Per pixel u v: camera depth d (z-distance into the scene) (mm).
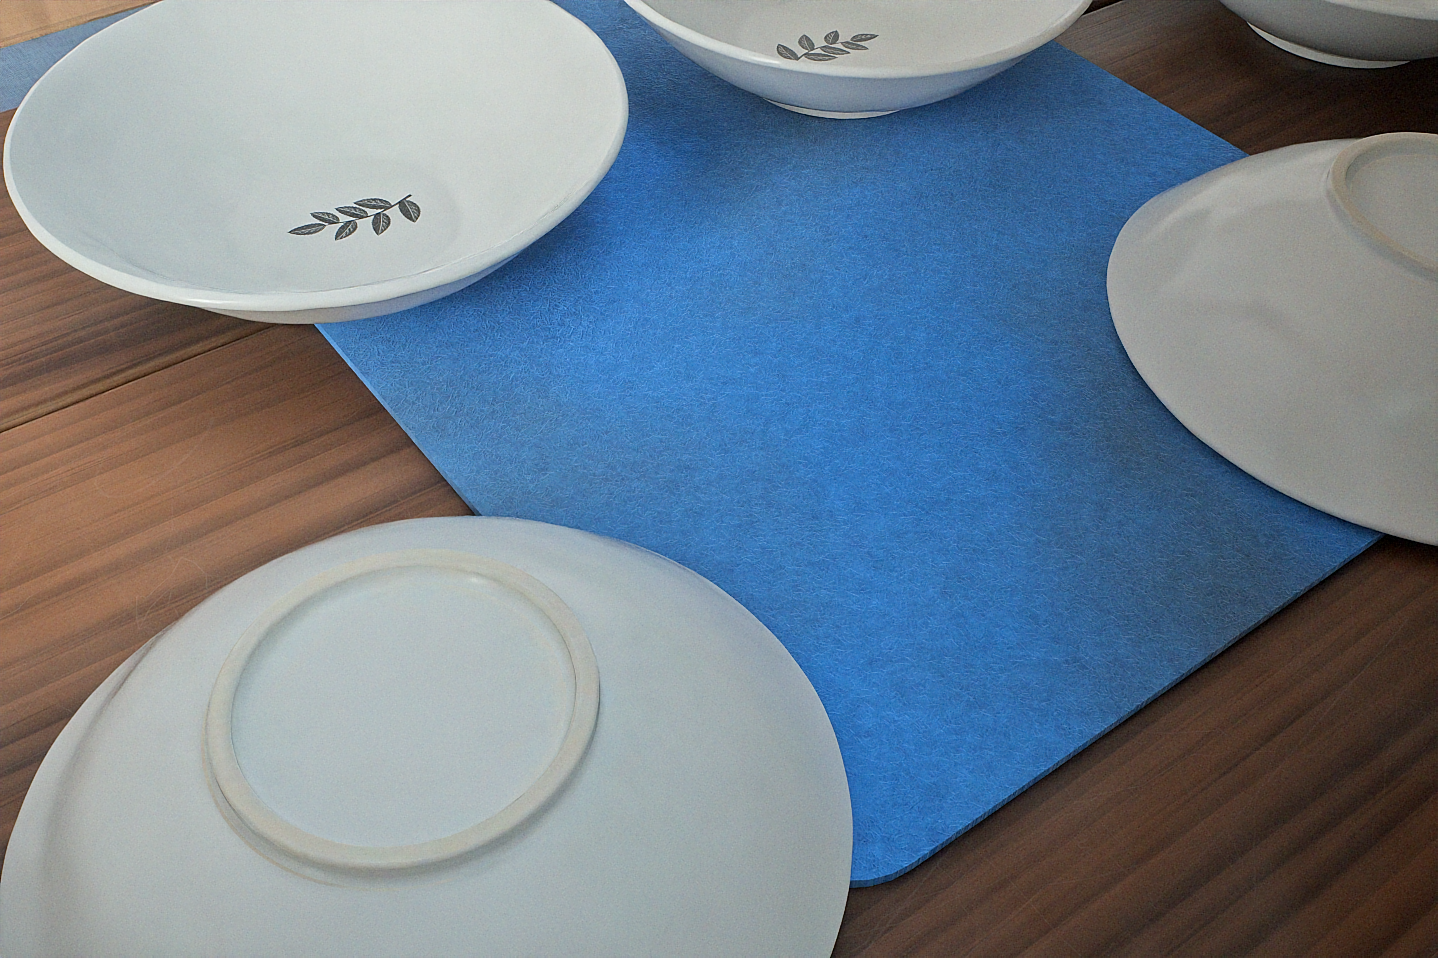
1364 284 399
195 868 269
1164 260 442
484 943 261
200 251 441
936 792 331
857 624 365
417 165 483
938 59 541
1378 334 393
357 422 415
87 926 277
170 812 277
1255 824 332
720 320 447
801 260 469
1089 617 369
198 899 267
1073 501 397
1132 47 580
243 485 396
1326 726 351
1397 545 394
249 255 447
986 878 320
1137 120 535
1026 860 324
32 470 398
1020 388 429
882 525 389
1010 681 354
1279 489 398
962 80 473
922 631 364
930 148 517
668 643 312
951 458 408
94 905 277
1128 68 568
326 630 301
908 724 344
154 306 448
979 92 545
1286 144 534
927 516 392
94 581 371
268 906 263
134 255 416
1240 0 545
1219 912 316
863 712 346
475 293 452
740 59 462
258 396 421
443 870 264
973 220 488
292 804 273
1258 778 340
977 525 390
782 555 380
